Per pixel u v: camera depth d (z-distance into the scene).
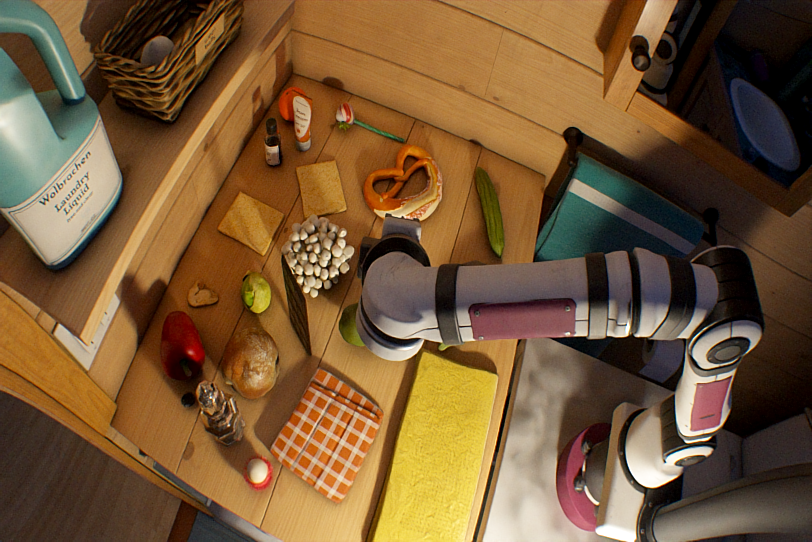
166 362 0.700
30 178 0.307
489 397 0.811
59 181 0.337
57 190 0.339
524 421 0.832
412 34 0.938
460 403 0.799
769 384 1.262
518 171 1.068
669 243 0.934
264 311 0.834
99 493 1.367
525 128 1.006
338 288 0.876
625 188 0.903
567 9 0.774
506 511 0.753
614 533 0.581
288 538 0.667
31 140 0.294
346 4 0.934
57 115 0.330
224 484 0.688
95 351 0.617
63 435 1.426
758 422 1.438
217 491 0.680
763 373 1.236
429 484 0.730
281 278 0.868
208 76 0.533
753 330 0.289
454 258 0.939
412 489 0.722
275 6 0.611
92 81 0.471
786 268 0.937
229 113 0.880
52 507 1.311
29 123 0.287
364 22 0.954
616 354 1.466
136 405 0.715
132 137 0.477
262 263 0.876
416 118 1.098
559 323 0.336
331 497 0.694
